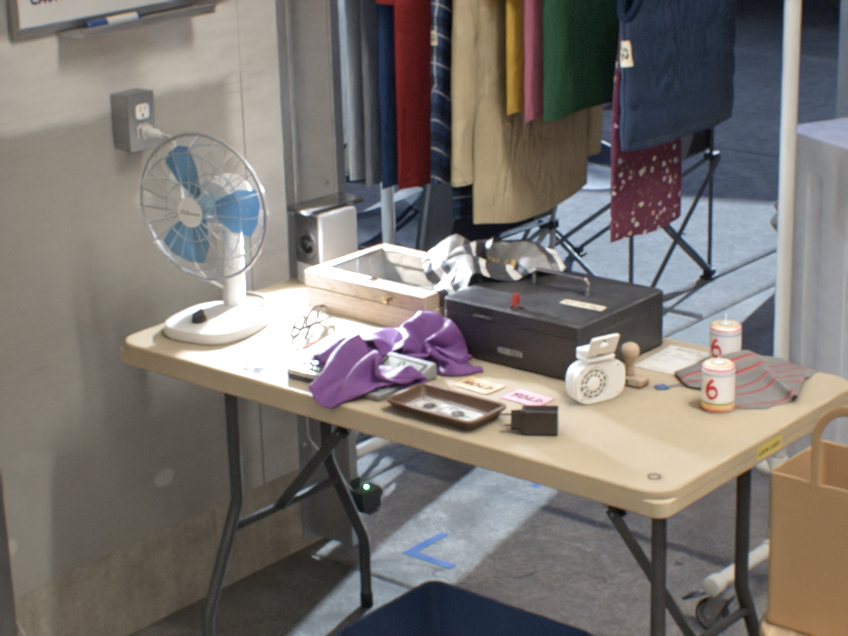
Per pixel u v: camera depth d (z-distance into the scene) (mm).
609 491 2989
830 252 4499
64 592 3956
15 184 3668
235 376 3478
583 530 4555
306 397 3372
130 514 4061
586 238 6855
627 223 4087
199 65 3972
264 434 4332
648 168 4093
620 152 4019
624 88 3866
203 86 3992
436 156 4151
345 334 3668
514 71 4107
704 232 6887
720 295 6203
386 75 4263
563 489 3048
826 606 3004
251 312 3716
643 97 3878
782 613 3062
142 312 3980
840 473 3110
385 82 4267
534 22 4049
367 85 4296
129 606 4106
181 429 4129
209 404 4180
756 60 9789
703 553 4421
